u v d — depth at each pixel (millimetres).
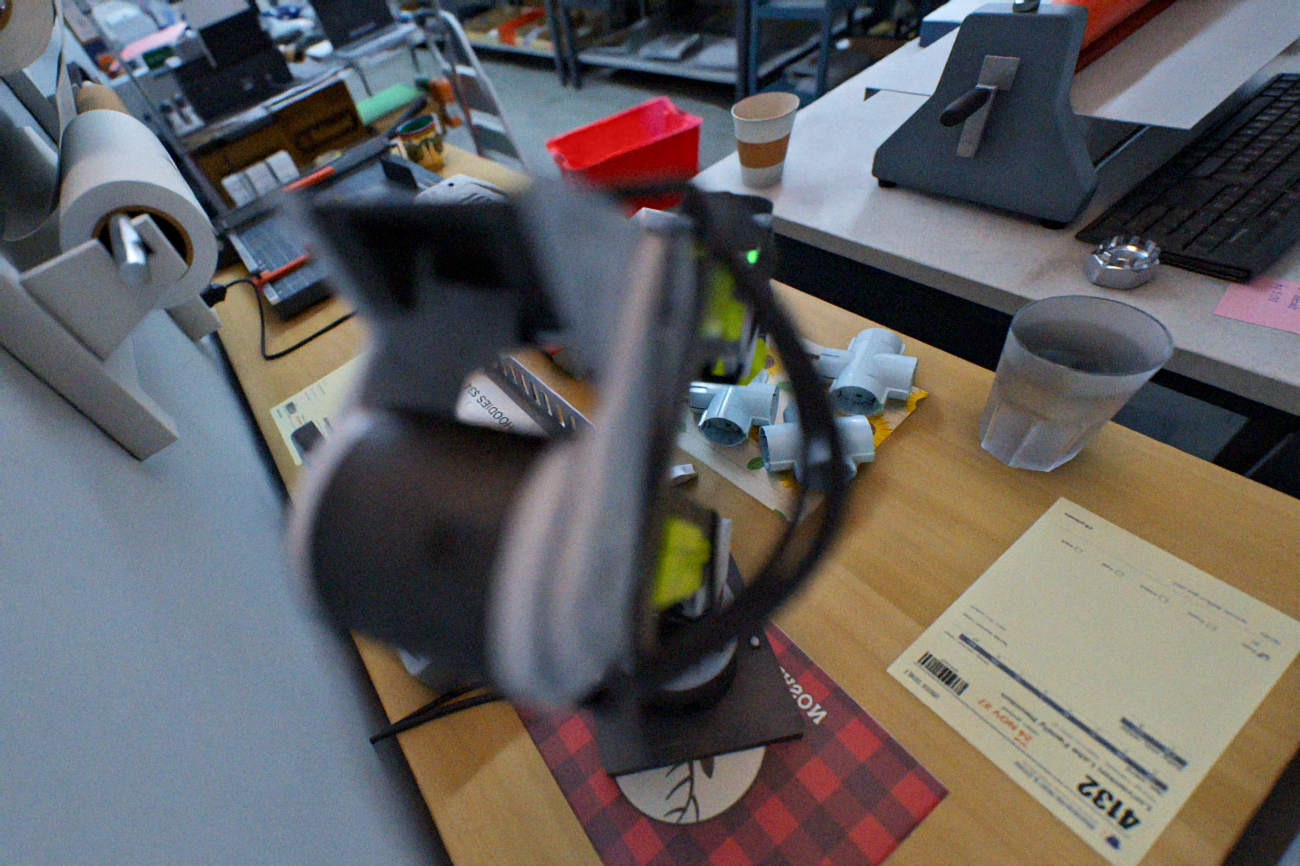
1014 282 620
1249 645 366
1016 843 333
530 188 83
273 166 2328
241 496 571
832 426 114
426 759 444
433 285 148
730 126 2991
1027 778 350
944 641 410
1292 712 341
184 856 208
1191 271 572
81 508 291
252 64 2191
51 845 165
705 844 367
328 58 2433
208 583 373
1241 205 589
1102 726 358
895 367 530
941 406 540
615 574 124
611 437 107
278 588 497
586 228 93
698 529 231
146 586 301
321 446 126
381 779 436
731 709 401
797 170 879
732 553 494
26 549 234
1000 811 344
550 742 430
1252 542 404
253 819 259
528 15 4456
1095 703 366
